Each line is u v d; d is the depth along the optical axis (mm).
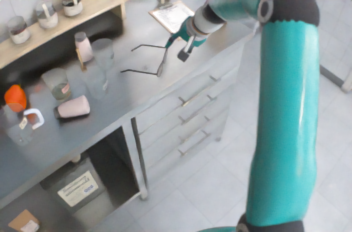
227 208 1547
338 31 1846
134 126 996
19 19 884
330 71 2096
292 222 376
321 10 1865
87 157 1176
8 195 704
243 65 2220
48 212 1353
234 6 506
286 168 353
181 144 1232
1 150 787
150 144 1135
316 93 364
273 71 370
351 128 1863
